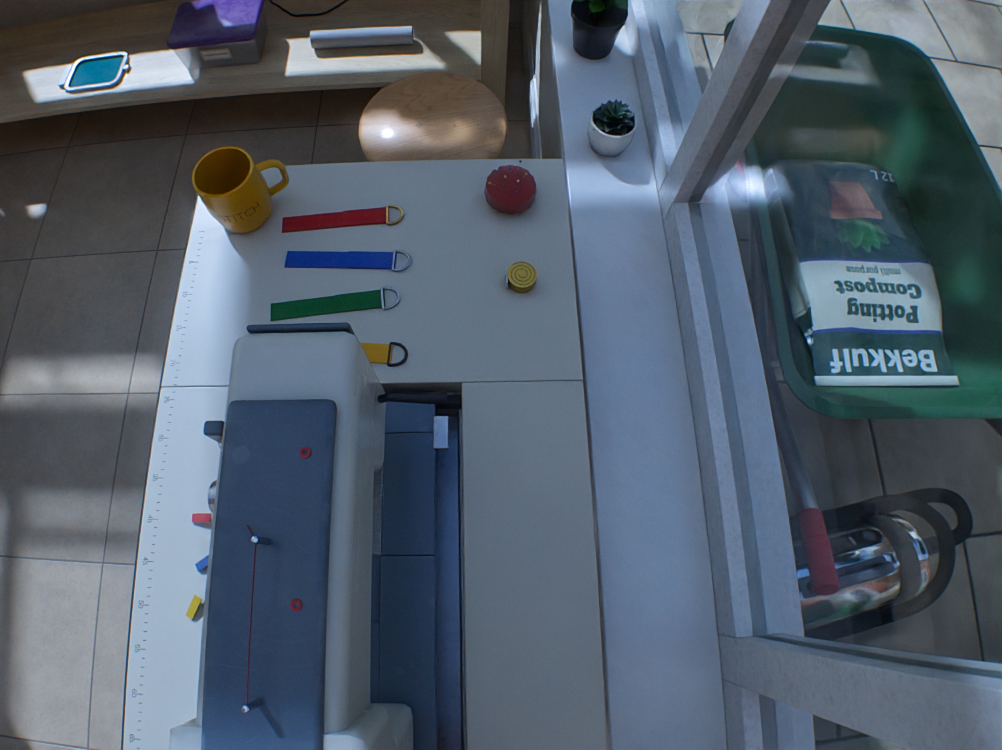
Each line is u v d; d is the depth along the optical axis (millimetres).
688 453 831
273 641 346
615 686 724
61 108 1554
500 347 713
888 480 1414
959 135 1096
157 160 1746
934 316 1055
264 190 733
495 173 760
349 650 367
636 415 850
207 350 708
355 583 395
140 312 1561
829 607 1080
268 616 351
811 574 768
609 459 828
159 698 570
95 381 1490
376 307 727
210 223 773
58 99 1567
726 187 1720
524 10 1838
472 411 685
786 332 895
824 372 1043
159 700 569
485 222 774
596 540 800
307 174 801
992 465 1426
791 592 767
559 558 628
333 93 1837
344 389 418
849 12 2043
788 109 1235
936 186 1146
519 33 1939
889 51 1194
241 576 359
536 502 649
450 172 802
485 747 562
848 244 1106
